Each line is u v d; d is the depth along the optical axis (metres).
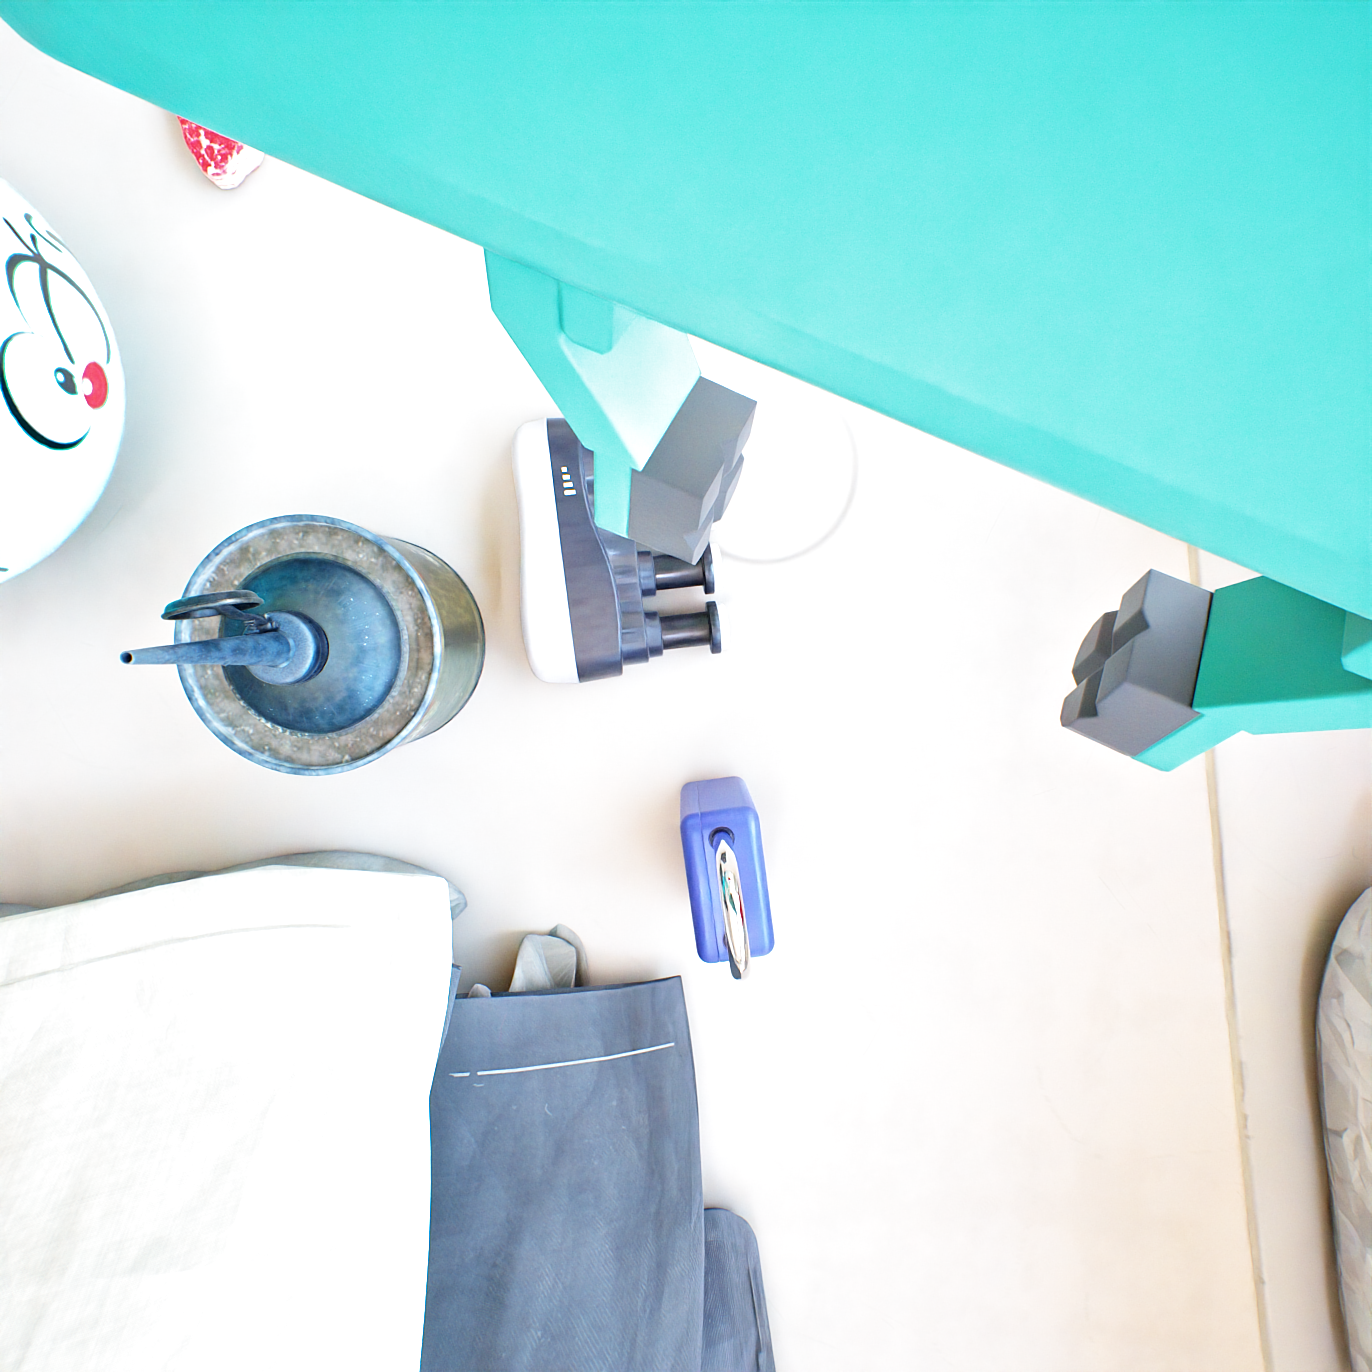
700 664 0.288
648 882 0.293
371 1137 0.202
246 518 0.277
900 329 0.063
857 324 0.064
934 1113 0.305
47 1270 0.177
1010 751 0.296
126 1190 0.187
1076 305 0.057
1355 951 0.311
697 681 0.288
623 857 0.292
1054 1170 0.309
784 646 0.289
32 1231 0.182
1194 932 0.305
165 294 0.270
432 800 0.287
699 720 0.290
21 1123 0.197
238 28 0.064
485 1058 0.259
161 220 0.268
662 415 0.106
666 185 0.061
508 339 0.276
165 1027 0.211
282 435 0.275
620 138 0.059
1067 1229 0.311
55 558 0.275
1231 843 0.334
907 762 0.294
